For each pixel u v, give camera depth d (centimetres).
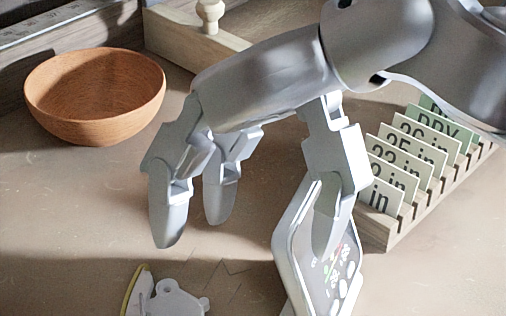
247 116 38.3
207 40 68.8
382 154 57.5
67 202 57.4
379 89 71.7
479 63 32.7
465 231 55.8
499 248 54.4
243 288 50.7
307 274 43.4
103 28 71.1
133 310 47.8
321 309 45.1
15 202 57.3
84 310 48.8
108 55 66.4
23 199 57.6
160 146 41.4
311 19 83.3
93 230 55.0
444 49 34.0
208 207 47.8
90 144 60.0
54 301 49.4
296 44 37.3
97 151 62.7
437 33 34.2
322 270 45.5
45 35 66.2
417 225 56.2
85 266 52.0
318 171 39.7
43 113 57.8
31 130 64.9
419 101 63.3
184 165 41.2
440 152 56.4
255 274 51.8
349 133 39.5
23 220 55.6
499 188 60.0
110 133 58.5
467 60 33.0
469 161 59.8
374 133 65.8
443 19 33.9
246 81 37.7
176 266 52.2
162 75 62.7
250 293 50.3
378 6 34.7
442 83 34.0
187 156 41.0
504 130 34.0
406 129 60.2
